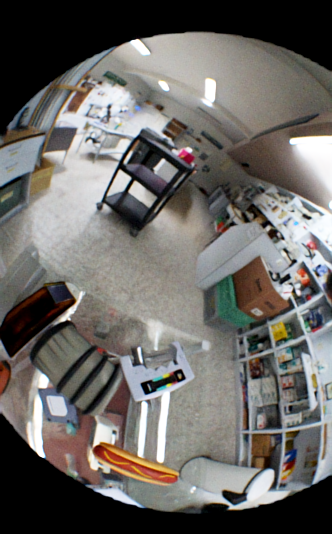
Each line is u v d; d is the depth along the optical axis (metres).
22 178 0.460
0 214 0.331
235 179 6.082
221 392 1.252
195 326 1.609
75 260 1.017
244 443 0.776
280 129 1.063
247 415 1.055
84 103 1.150
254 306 1.415
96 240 1.289
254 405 1.076
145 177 1.365
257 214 3.482
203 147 5.105
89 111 1.552
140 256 1.630
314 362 0.906
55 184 1.090
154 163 2.866
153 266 1.692
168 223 2.515
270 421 0.891
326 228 1.453
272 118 1.431
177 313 1.545
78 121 1.506
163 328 1.318
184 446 0.629
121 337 0.994
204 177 6.127
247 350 1.630
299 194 2.340
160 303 1.466
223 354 1.629
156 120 4.075
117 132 1.685
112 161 2.443
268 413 0.982
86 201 1.409
